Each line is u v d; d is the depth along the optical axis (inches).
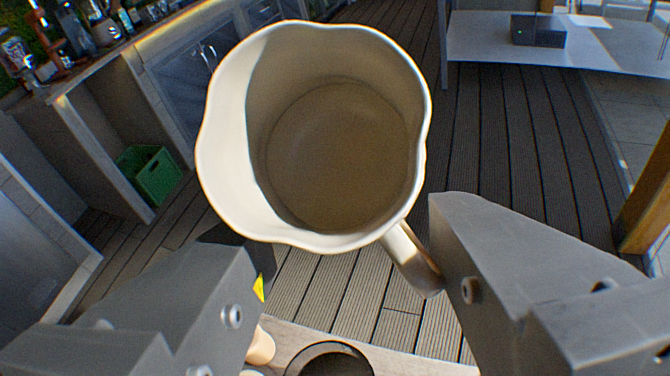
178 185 79.21
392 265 50.66
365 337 42.81
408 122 4.49
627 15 102.13
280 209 5.15
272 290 51.66
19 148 63.05
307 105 6.60
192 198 73.97
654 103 61.21
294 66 4.54
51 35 65.18
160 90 69.41
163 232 67.66
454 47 81.20
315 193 6.80
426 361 13.32
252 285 3.71
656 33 69.59
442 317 42.19
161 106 70.60
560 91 72.54
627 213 38.42
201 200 72.52
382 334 42.58
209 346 2.46
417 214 56.21
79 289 59.93
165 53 68.86
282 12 111.32
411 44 109.87
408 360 13.55
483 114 72.21
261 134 5.54
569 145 58.89
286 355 14.97
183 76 75.29
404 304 45.04
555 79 76.84
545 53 70.46
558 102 69.53
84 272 61.21
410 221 55.57
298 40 3.80
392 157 6.54
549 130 63.36
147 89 66.17
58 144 58.81
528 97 73.50
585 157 55.50
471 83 83.02
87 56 61.58
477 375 12.25
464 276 2.97
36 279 50.08
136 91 65.93
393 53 3.41
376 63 3.96
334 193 6.74
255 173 5.08
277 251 57.28
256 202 4.47
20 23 56.55
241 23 92.25
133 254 65.04
